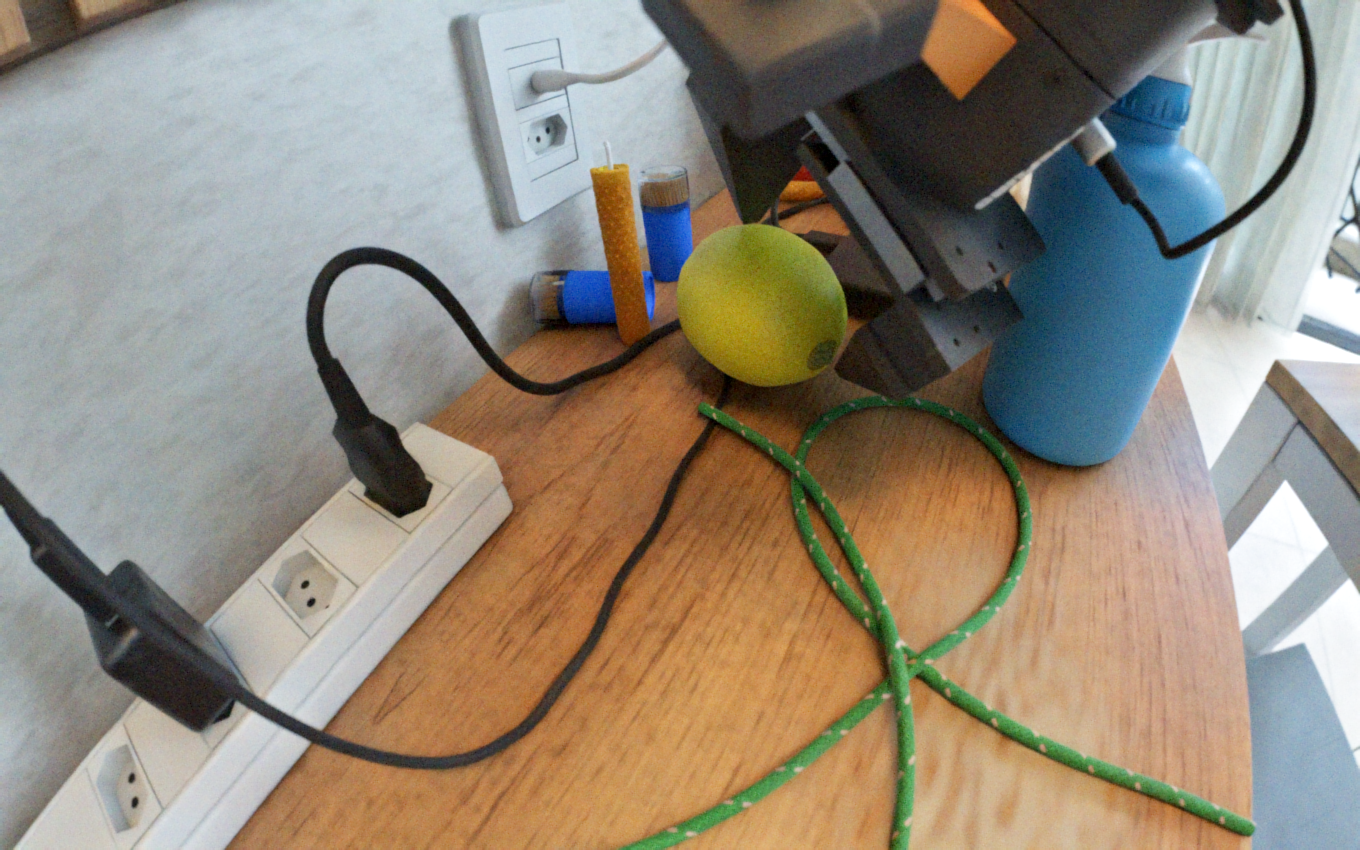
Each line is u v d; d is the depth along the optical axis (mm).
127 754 108
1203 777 105
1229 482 254
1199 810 96
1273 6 60
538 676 166
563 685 160
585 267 379
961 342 145
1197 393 963
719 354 238
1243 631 431
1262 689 306
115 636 90
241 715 121
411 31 206
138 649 93
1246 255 1025
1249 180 903
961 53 89
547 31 264
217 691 116
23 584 107
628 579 193
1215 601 149
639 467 236
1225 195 1003
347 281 222
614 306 310
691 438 248
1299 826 208
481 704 158
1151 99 130
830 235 369
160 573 161
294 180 184
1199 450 206
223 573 189
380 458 167
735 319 224
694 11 65
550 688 159
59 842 74
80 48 91
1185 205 129
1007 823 114
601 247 389
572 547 206
